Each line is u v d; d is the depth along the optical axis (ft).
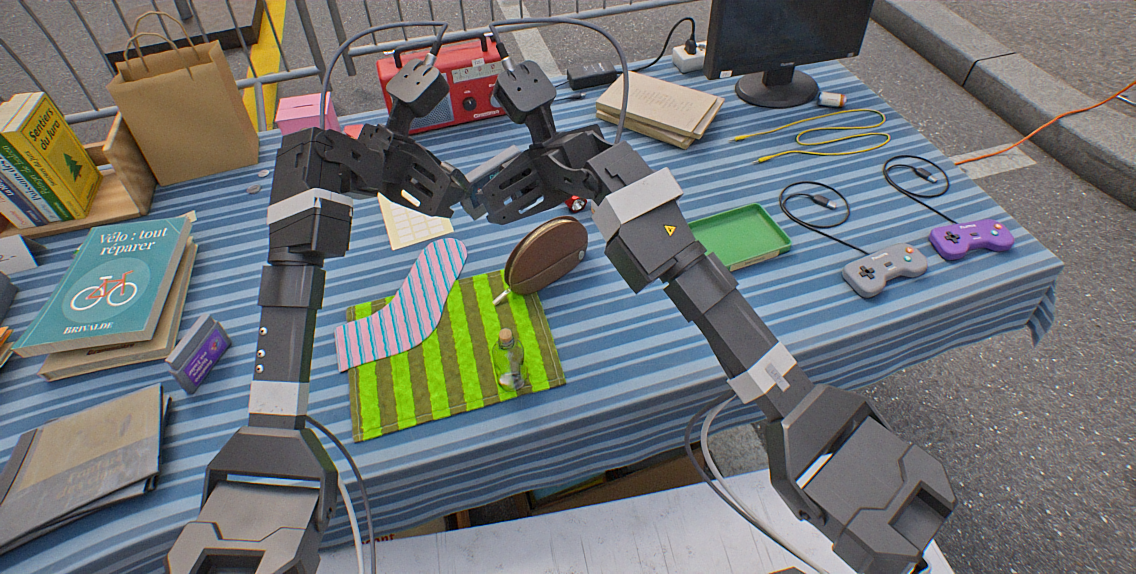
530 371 2.730
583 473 2.878
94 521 2.314
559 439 2.625
